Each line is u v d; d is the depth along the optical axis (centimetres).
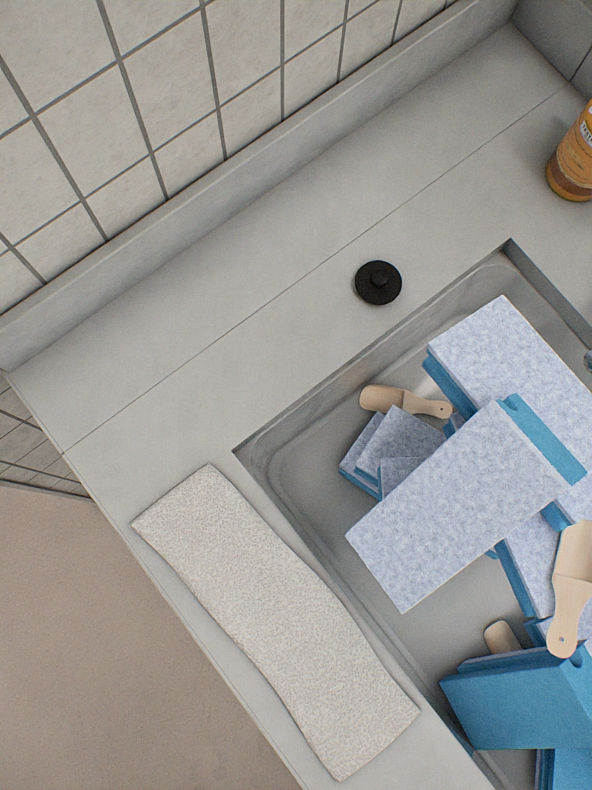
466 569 75.3
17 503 150.3
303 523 75.8
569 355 71.9
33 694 142.6
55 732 141.2
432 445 68.3
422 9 61.6
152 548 61.3
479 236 67.8
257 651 59.2
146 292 66.1
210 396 64.2
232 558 60.9
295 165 67.4
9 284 54.7
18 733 141.0
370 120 70.2
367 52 61.5
